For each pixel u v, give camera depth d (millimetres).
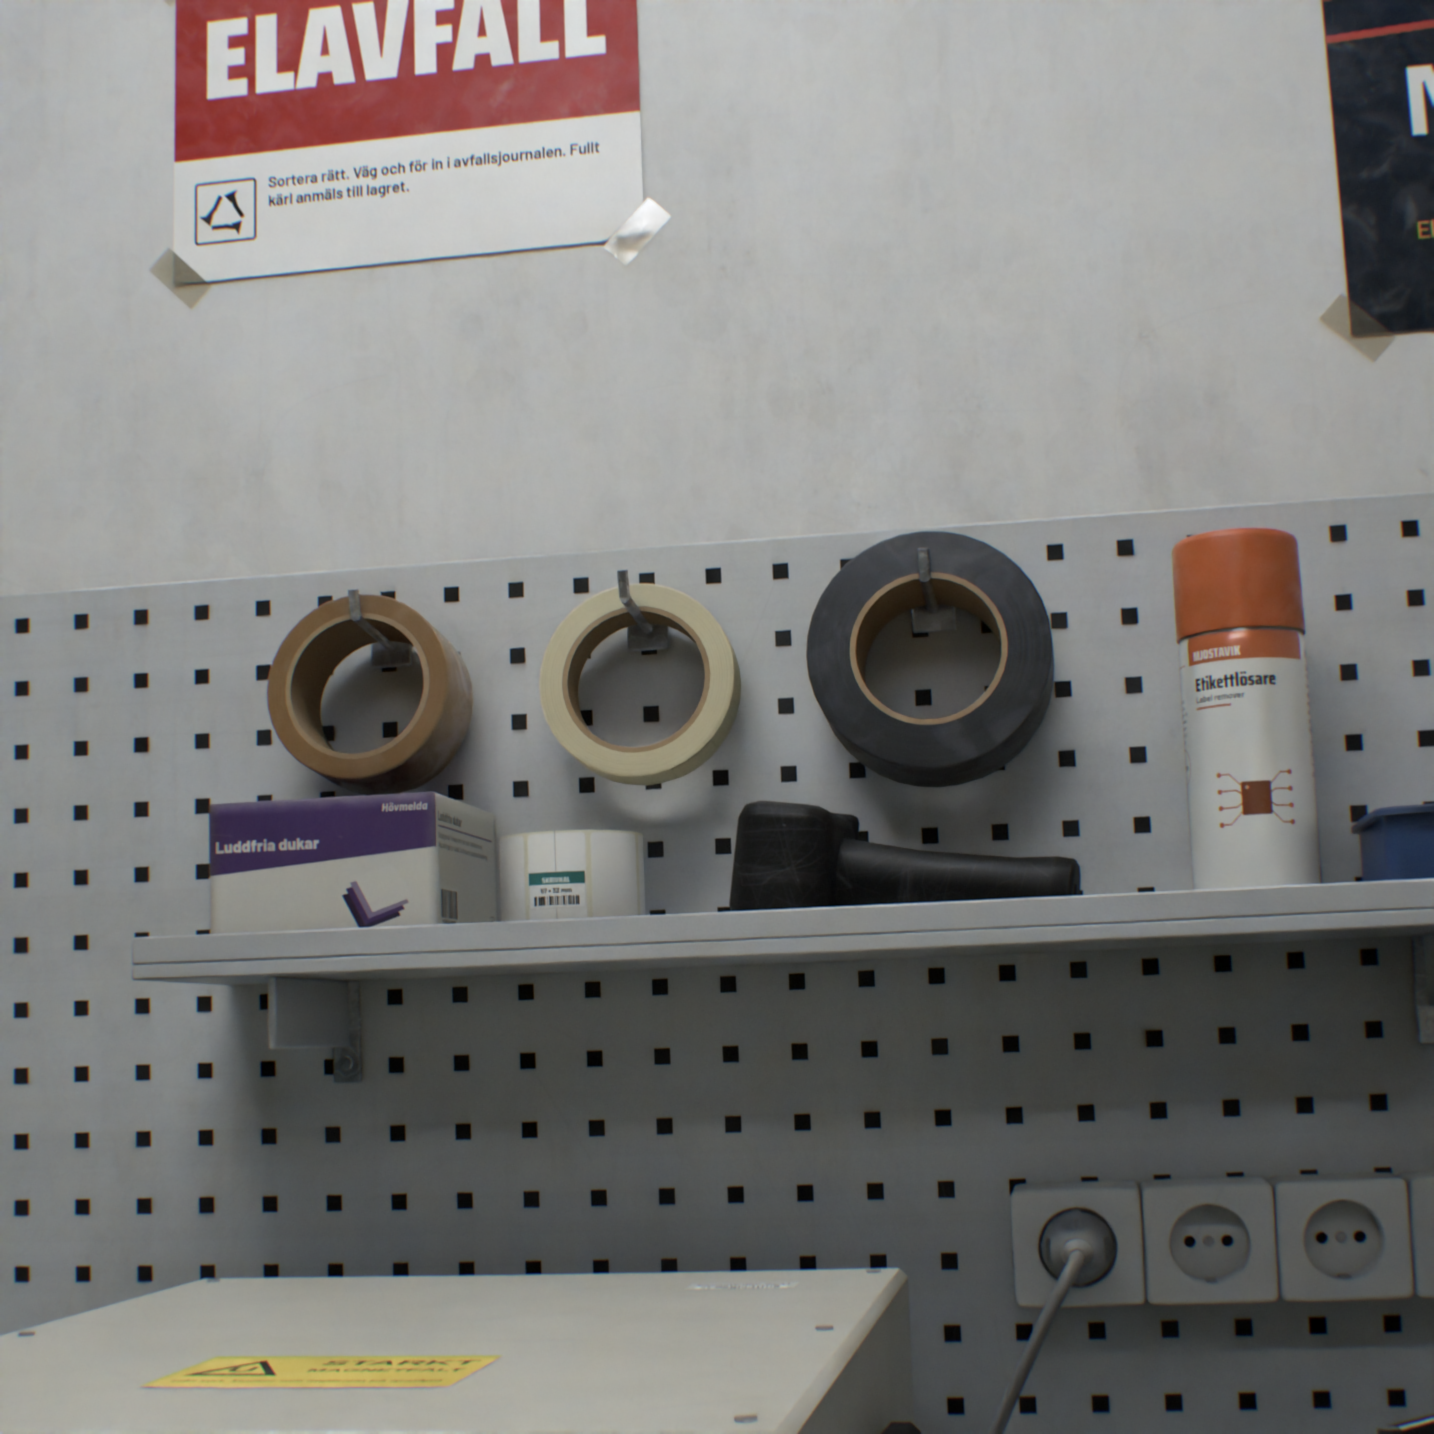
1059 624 1197
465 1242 1212
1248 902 1031
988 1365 1156
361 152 1339
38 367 1361
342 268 1334
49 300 1365
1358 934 1093
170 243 1356
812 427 1271
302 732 1194
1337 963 1151
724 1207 1190
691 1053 1204
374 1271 1219
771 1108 1192
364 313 1328
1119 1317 1148
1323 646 1172
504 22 1334
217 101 1361
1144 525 1196
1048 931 1046
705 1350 794
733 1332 840
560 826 1232
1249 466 1225
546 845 1114
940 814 1196
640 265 1301
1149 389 1240
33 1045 1269
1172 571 1191
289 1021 1141
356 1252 1222
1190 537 1114
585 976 1219
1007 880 1077
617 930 1081
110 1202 1250
